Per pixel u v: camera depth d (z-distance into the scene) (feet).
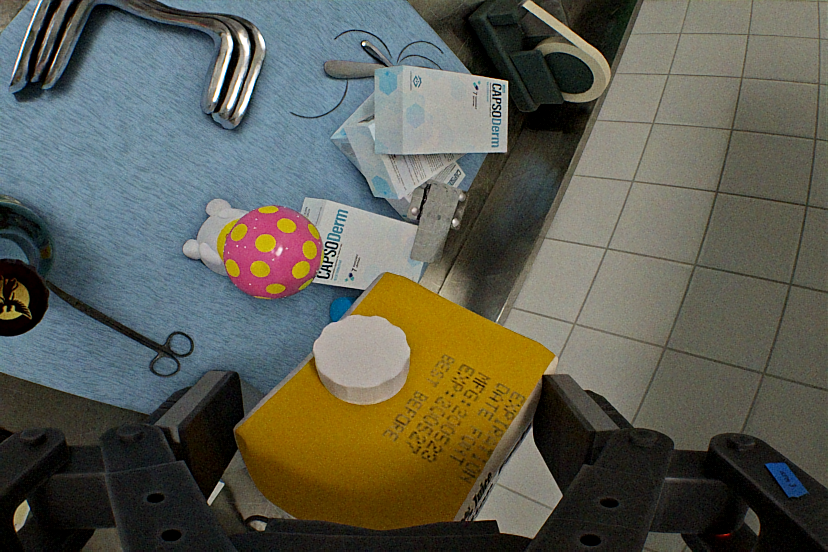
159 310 1.322
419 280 2.074
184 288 1.365
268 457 0.339
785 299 1.443
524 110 2.250
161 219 1.267
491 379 0.402
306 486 0.334
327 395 0.377
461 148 1.548
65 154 1.032
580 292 1.898
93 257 1.151
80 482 0.238
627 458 0.257
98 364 1.214
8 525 0.180
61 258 1.088
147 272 1.272
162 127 1.199
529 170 2.200
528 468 1.696
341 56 1.535
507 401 0.393
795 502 0.192
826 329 1.321
